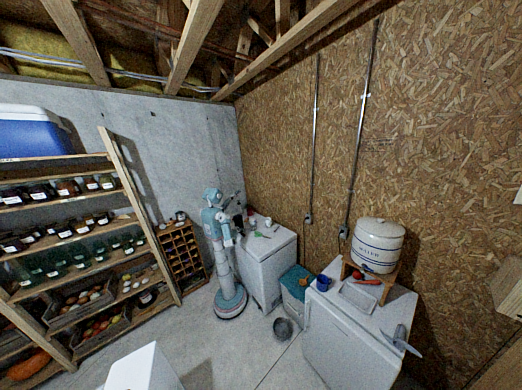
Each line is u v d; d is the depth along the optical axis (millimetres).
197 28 712
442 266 813
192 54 900
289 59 1164
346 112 962
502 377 626
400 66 726
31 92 1023
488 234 664
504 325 702
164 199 1687
